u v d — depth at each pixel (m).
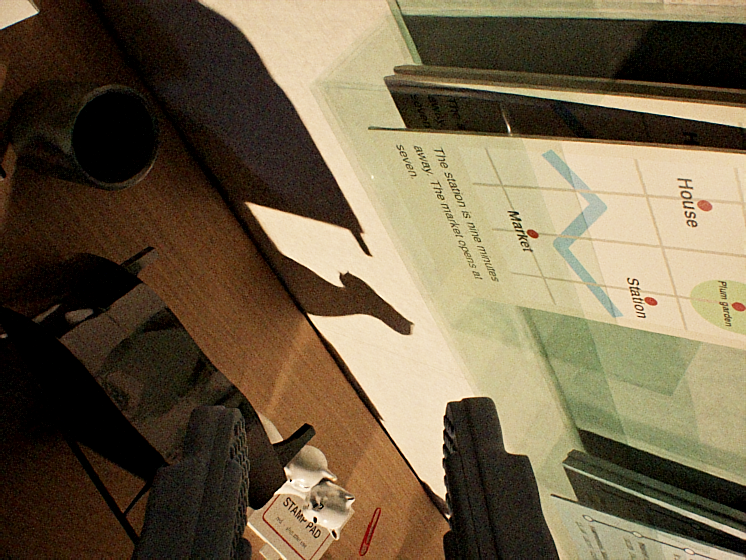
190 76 0.486
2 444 0.503
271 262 0.632
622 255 0.316
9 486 0.513
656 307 0.329
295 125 0.458
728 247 0.282
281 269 0.631
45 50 0.466
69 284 0.457
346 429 0.736
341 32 0.371
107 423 0.531
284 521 0.679
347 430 0.737
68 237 0.506
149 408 0.439
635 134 0.280
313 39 0.388
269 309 0.639
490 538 0.152
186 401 0.449
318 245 0.559
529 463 0.171
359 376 0.710
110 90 0.423
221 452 0.176
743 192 0.260
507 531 0.153
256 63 0.433
